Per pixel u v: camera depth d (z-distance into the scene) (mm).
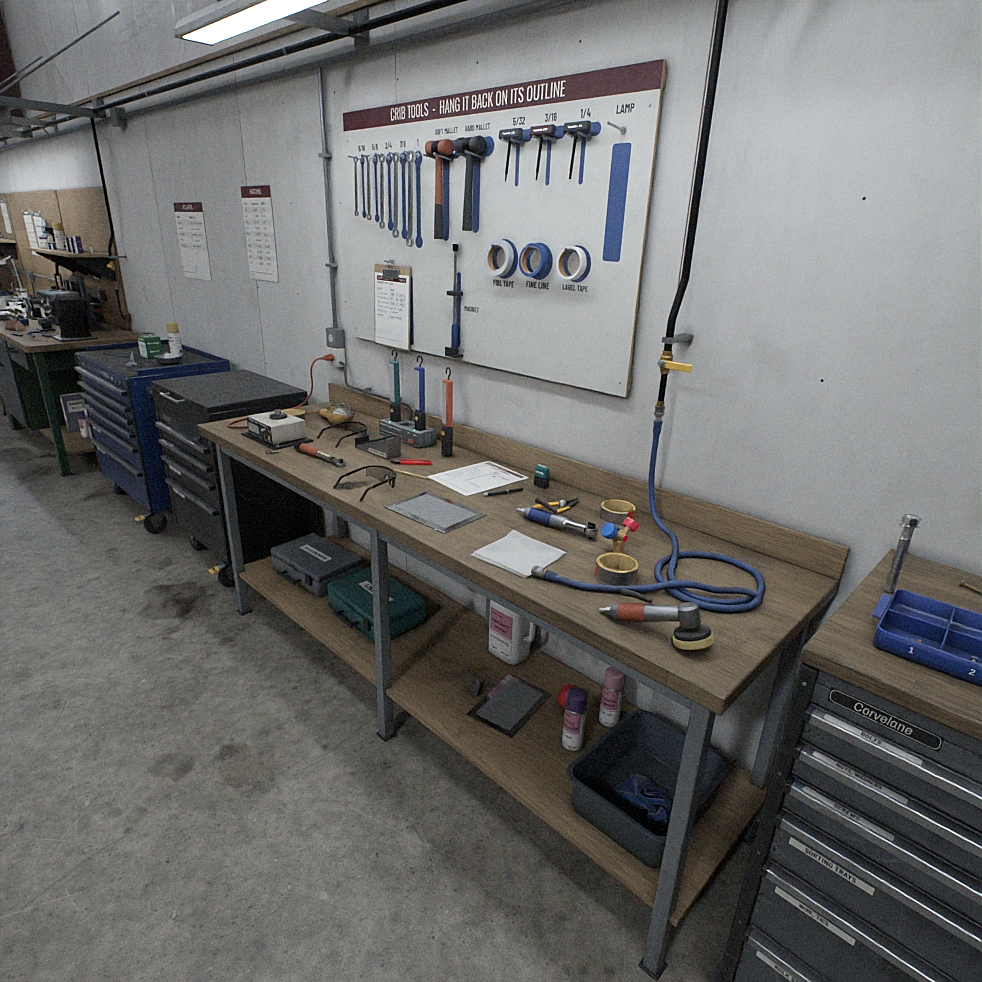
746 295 1609
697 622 1288
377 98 2363
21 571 3293
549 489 2115
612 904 1753
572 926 1694
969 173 1252
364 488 2070
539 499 1847
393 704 2463
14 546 3540
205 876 1789
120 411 3551
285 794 2056
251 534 3142
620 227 1778
